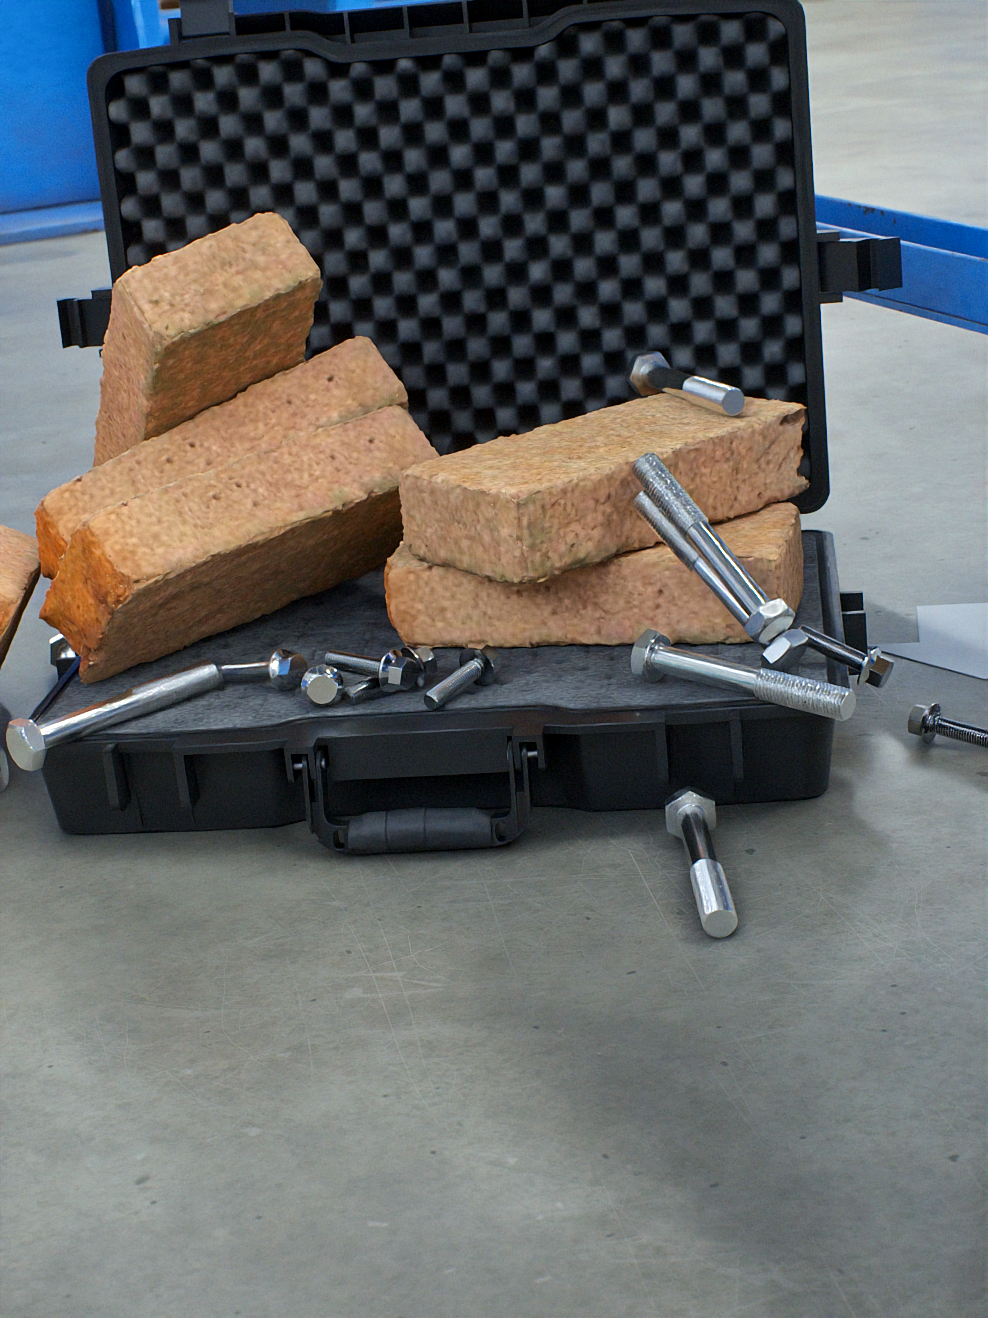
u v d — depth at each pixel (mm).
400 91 1451
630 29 1422
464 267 1472
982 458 1820
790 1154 899
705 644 1284
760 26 1423
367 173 1455
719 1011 1012
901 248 1523
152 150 1479
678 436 1302
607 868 1164
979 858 1134
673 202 1446
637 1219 867
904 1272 819
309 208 1476
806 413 1468
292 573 1350
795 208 1442
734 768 1188
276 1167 926
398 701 1244
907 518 1686
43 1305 851
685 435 1302
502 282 1465
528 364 1491
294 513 1292
